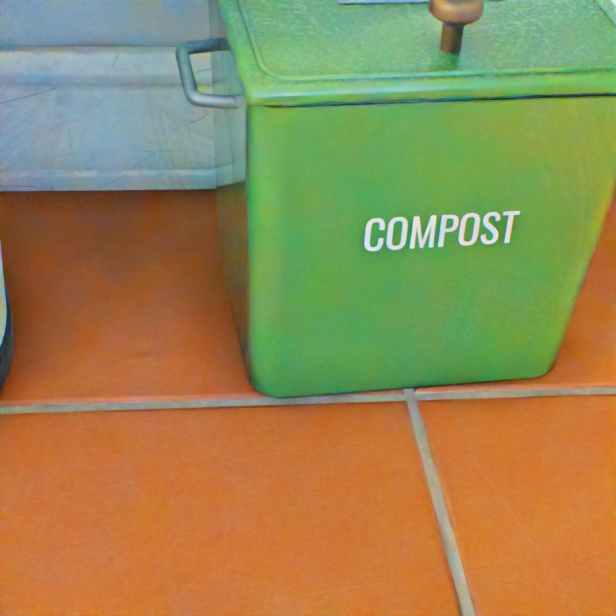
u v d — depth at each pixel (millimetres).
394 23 722
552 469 781
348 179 704
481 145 706
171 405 805
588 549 733
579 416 820
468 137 701
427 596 698
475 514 748
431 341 799
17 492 737
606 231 986
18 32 914
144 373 823
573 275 785
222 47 755
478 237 750
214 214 967
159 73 932
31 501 732
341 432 793
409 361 807
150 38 929
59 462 757
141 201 974
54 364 824
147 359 834
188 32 930
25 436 772
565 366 857
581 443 800
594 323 896
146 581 693
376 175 706
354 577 705
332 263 742
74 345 840
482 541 732
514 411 819
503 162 717
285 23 713
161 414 795
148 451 769
